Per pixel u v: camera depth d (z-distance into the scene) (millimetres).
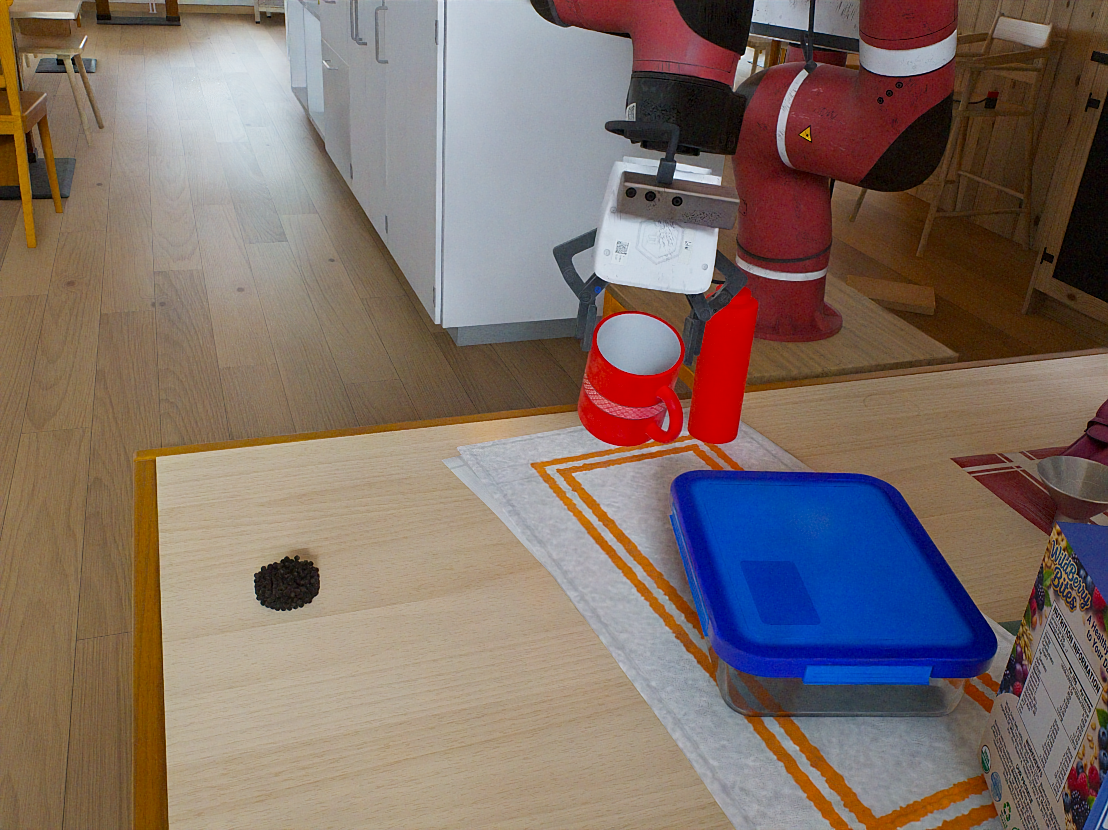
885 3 1123
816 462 1112
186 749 702
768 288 1506
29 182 3617
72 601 1988
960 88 4746
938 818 687
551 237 3035
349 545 923
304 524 948
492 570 904
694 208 784
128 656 1863
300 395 2808
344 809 666
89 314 3199
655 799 690
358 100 3872
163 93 6137
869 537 855
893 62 1162
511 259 3024
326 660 789
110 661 1848
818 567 812
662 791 696
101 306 3260
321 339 3143
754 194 1458
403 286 3581
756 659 711
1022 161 4445
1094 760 570
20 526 2193
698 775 711
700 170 840
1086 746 581
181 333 3117
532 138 2877
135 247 3758
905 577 808
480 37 2704
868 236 4460
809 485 924
